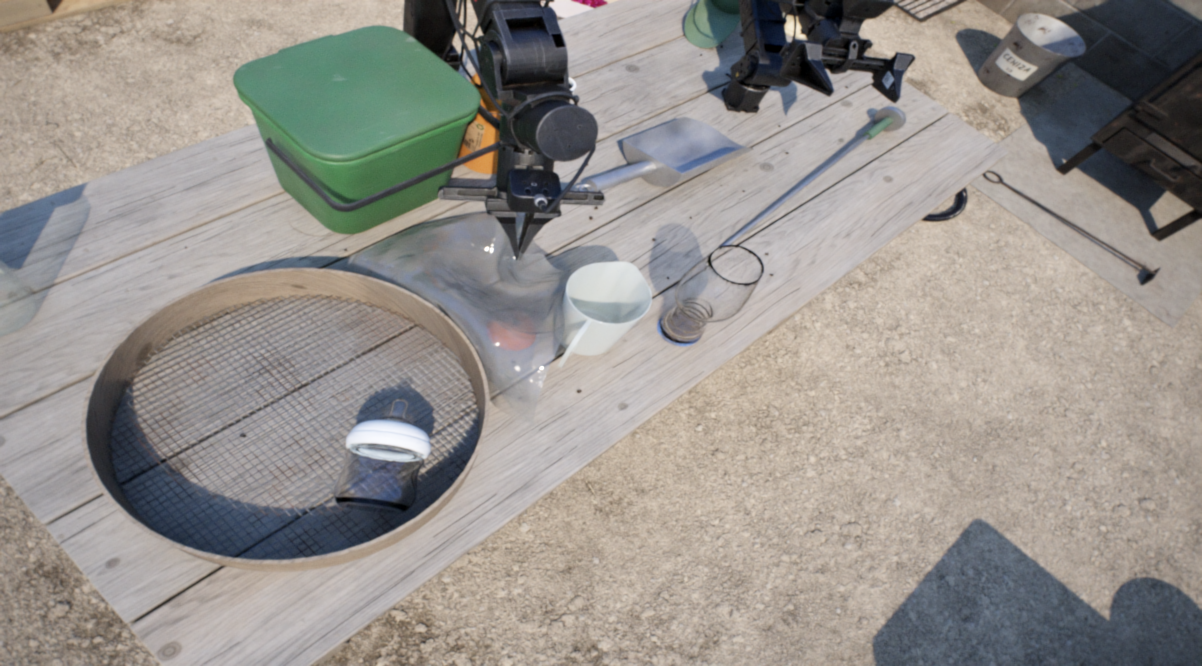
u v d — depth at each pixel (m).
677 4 1.373
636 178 1.063
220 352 0.824
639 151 1.077
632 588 1.569
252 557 0.708
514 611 1.493
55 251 0.844
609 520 1.638
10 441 0.726
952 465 1.913
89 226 0.871
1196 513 2.004
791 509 1.748
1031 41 2.656
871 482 1.834
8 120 1.850
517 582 1.525
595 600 1.539
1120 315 2.365
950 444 1.947
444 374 0.870
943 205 2.461
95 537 0.698
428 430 0.815
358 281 0.841
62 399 0.759
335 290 0.867
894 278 2.228
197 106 2.005
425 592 1.476
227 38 2.164
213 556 0.647
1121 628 1.766
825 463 1.835
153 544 0.706
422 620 1.447
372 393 0.825
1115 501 1.965
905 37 2.973
